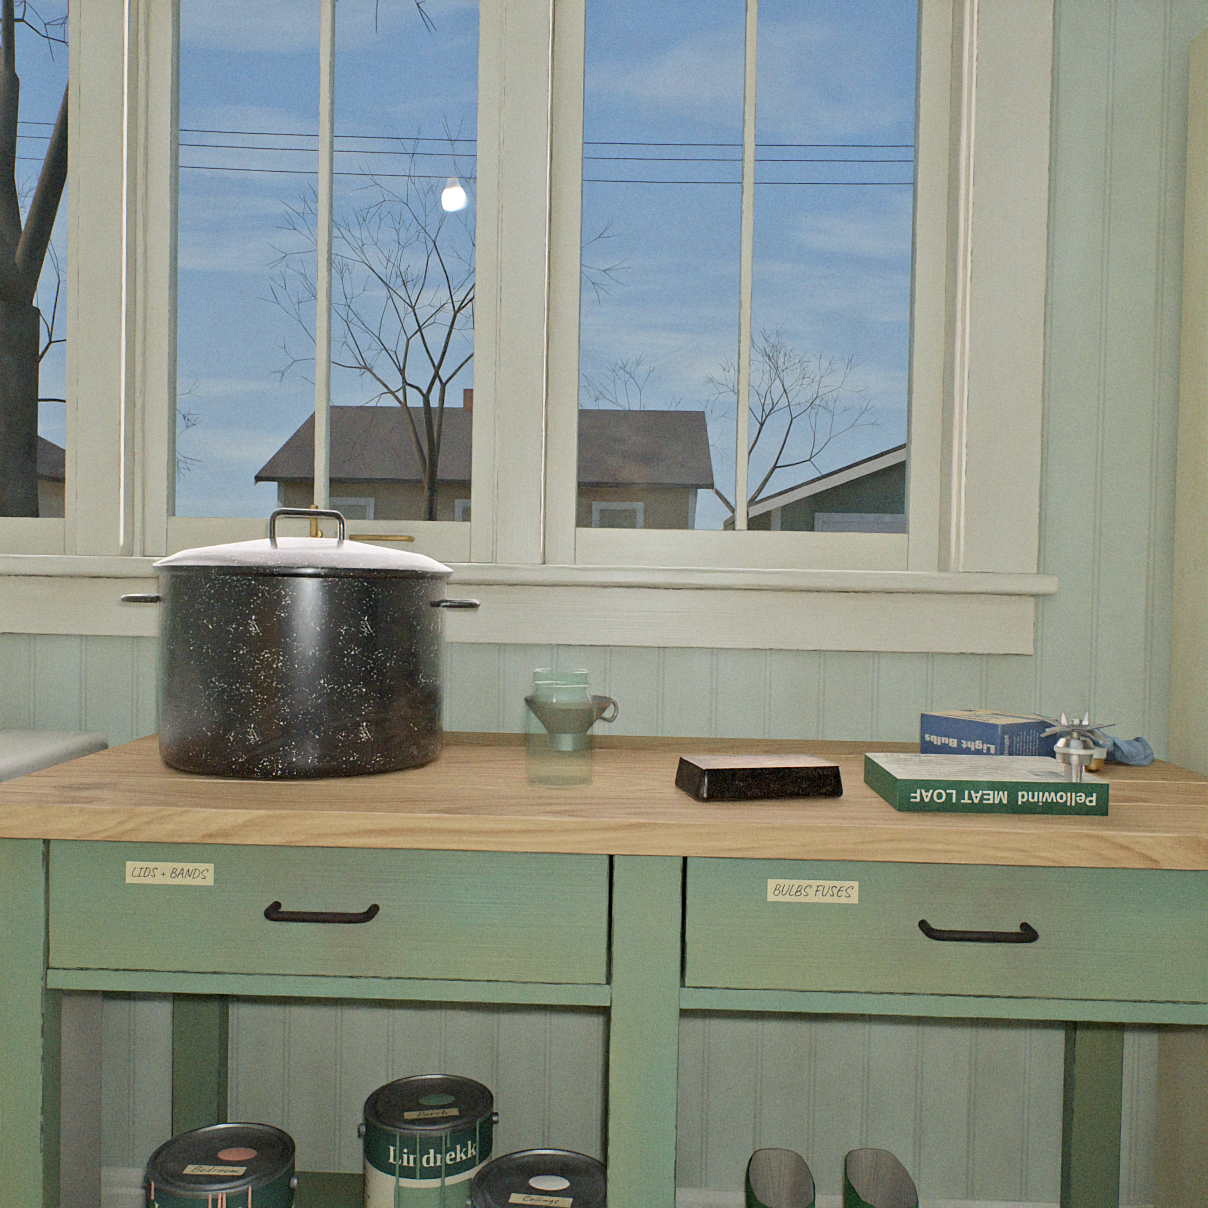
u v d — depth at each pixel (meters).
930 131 1.804
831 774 1.253
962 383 1.722
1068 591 1.724
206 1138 1.443
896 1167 1.526
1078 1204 1.660
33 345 6.549
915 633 1.715
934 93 1.803
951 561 1.745
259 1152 1.412
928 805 1.189
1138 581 1.720
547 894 1.170
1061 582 1.724
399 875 1.175
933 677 1.733
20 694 1.780
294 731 1.289
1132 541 1.719
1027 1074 1.743
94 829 1.145
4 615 1.759
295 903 1.179
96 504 1.799
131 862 1.183
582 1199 1.320
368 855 1.175
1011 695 1.730
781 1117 1.757
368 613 1.317
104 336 1.792
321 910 1.178
